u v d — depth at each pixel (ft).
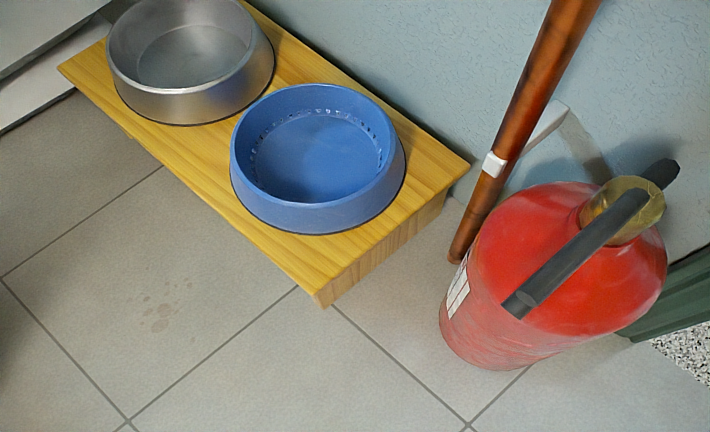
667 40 1.352
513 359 2.152
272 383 2.631
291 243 2.237
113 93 2.534
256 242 2.243
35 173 3.090
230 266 2.856
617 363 2.624
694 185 1.655
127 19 2.458
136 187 3.041
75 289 2.831
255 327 2.734
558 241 1.444
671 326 2.287
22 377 2.672
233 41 2.595
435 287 2.786
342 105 2.342
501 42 1.779
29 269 2.878
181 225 2.949
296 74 2.547
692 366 2.610
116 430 2.570
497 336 1.890
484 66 1.934
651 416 2.532
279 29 2.647
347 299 2.774
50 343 2.731
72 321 2.769
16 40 2.785
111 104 2.512
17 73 2.996
